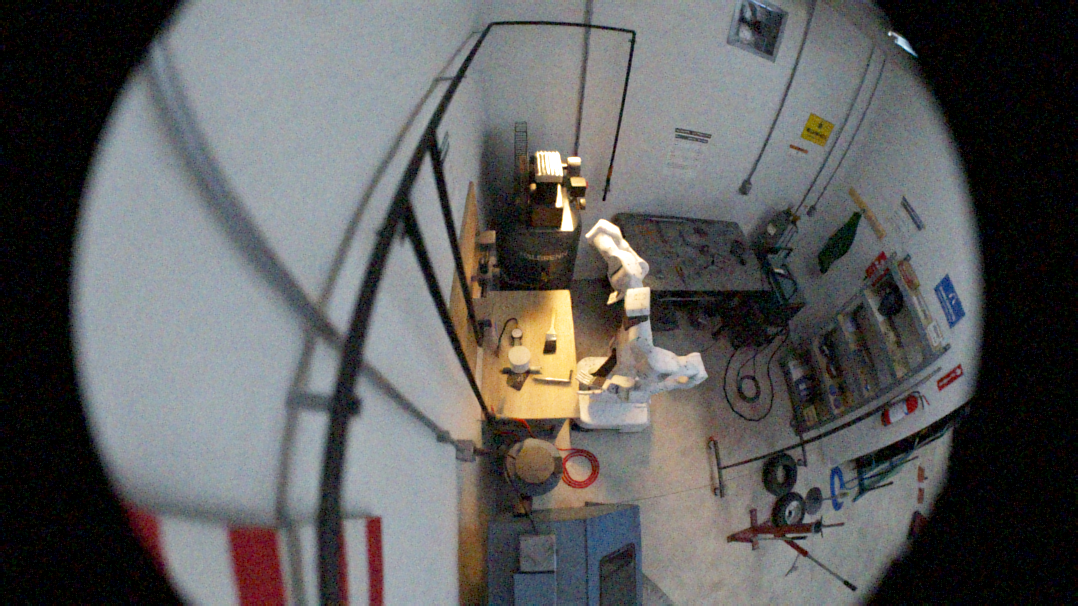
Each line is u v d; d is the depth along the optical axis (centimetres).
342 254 36.0
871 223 158.1
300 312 24.7
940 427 79.3
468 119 123.4
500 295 201.5
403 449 53.3
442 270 89.8
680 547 180.2
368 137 39.9
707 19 114.1
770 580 144.3
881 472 145.4
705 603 146.5
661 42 133.2
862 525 142.3
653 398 252.9
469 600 86.8
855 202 174.1
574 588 69.6
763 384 253.7
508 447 232.3
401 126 52.1
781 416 233.5
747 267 218.2
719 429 233.5
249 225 16.7
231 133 15.0
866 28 56.4
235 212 15.1
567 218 179.9
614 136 191.9
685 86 155.3
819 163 181.2
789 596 126.9
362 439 38.4
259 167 19.4
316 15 19.9
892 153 115.1
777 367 262.6
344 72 29.5
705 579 160.1
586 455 228.3
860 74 99.4
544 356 178.8
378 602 27.2
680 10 113.5
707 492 203.9
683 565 170.8
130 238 7.5
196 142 10.1
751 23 109.9
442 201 59.3
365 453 38.6
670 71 148.4
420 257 45.9
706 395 251.9
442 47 71.5
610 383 148.3
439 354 84.9
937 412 74.5
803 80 127.2
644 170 213.8
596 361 232.6
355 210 38.8
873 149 136.5
